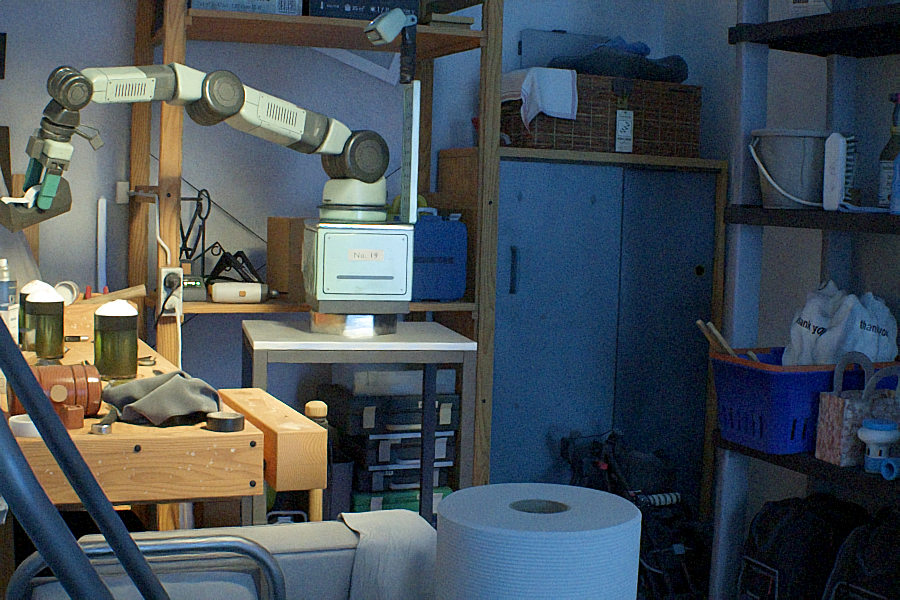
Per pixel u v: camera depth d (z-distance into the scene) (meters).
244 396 1.883
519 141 3.438
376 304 2.568
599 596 1.269
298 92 3.495
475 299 3.217
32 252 3.202
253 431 1.610
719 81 3.702
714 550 3.030
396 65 3.590
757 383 2.730
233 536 1.449
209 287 3.104
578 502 1.378
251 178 3.463
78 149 3.257
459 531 1.290
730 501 3.009
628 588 1.305
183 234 3.233
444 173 3.632
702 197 3.643
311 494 1.825
